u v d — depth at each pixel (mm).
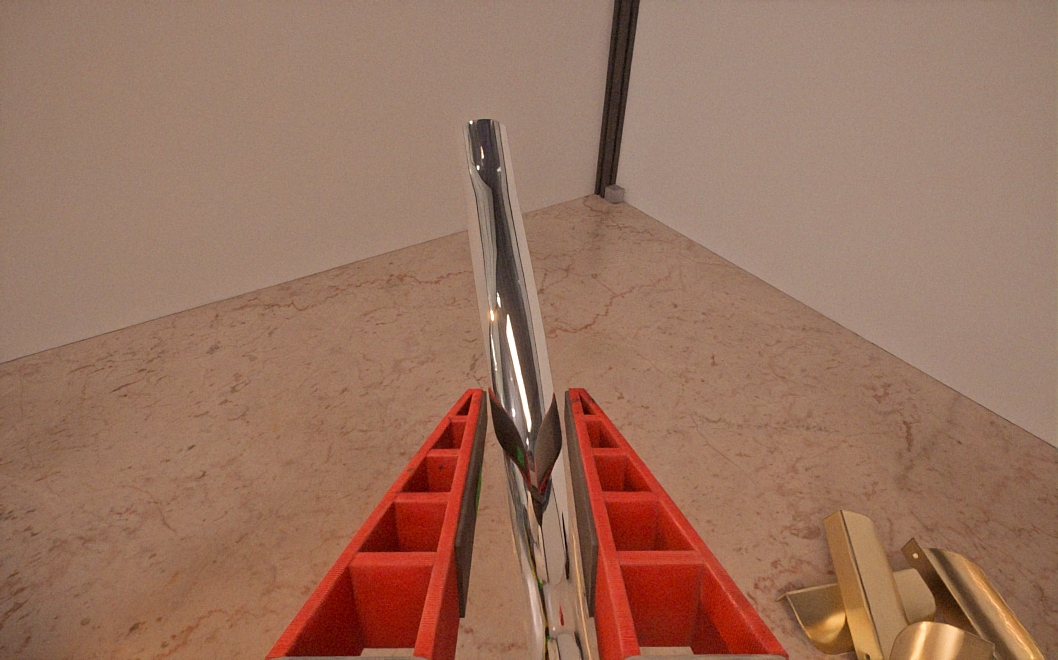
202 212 660
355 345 665
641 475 99
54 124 537
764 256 775
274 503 488
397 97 713
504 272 139
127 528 467
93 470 514
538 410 127
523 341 131
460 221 889
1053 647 399
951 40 505
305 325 696
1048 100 463
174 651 390
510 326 132
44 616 409
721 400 597
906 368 643
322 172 715
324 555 449
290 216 725
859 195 629
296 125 663
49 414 570
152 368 628
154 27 537
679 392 606
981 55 491
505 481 129
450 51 718
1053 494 505
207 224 671
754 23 665
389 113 720
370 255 830
